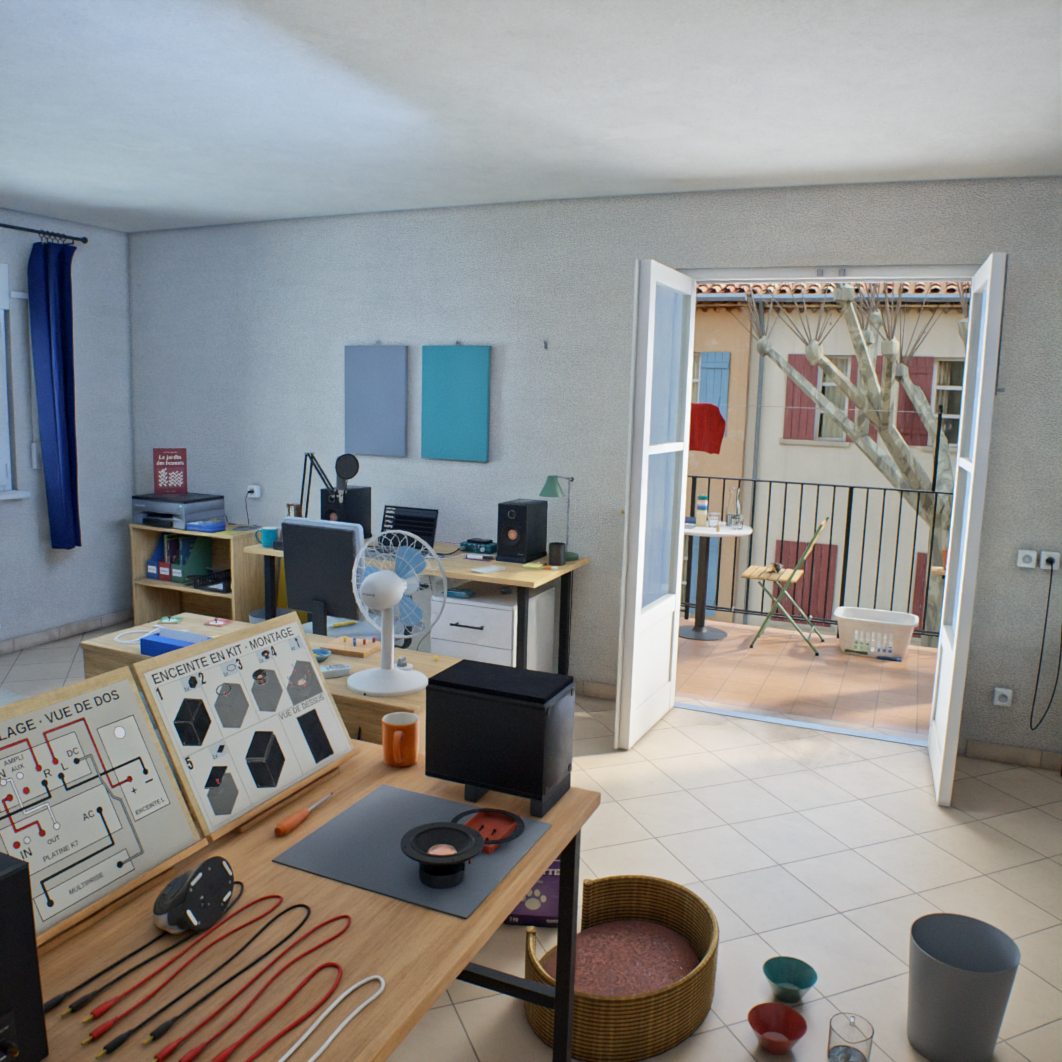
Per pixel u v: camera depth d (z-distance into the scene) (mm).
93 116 3092
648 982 2213
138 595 5295
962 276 3701
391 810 1663
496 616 3996
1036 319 3583
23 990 960
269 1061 1016
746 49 2379
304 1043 1049
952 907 2693
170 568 5245
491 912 1344
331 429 5060
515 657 4033
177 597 5589
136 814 1400
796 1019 2107
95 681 1435
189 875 1298
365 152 3560
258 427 5271
